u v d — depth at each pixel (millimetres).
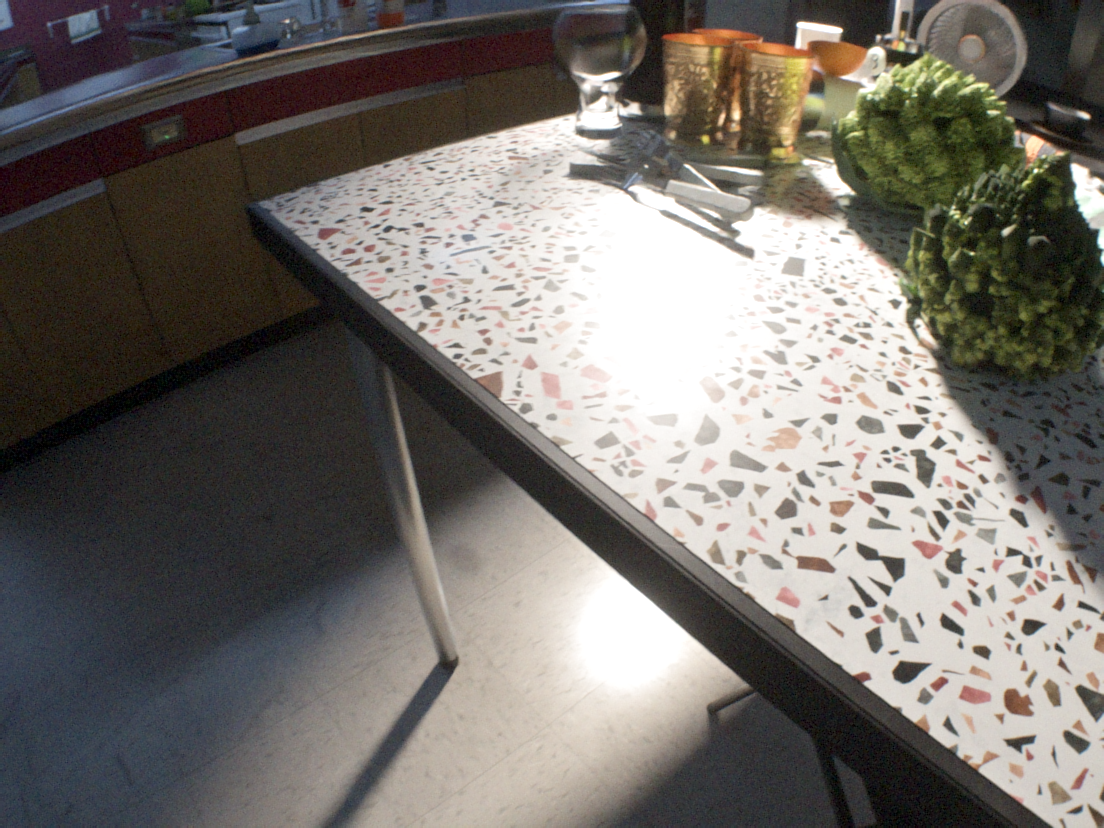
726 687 1116
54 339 1455
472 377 369
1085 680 204
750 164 649
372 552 1372
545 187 600
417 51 1766
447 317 419
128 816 874
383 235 523
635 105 775
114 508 1450
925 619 237
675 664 1159
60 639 1142
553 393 356
